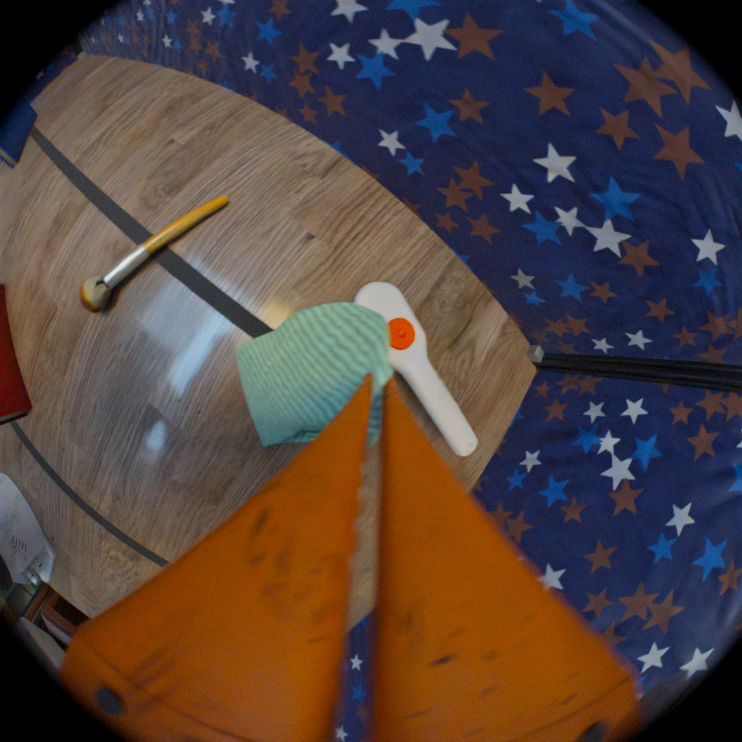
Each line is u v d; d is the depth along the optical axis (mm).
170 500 188
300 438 224
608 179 96
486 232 223
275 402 163
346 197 231
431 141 161
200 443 200
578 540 165
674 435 133
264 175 199
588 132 78
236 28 66
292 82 141
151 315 175
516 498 256
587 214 132
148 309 174
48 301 115
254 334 214
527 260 218
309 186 217
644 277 130
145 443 178
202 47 83
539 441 278
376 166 220
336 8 54
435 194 217
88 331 146
